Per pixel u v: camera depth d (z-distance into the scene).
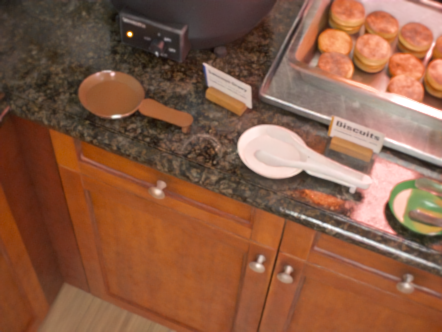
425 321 1.282
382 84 1.241
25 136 1.330
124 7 1.191
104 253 1.620
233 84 1.163
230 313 1.600
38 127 1.282
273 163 1.114
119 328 1.921
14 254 1.502
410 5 1.280
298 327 1.517
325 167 1.132
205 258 1.430
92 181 1.351
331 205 1.111
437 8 1.275
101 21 1.315
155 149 1.160
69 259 1.733
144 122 1.184
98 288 1.797
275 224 1.207
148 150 1.159
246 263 1.361
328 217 1.105
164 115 1.174
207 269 1.467
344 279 1.261
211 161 1.146
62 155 1.319
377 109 1.209
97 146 1.180
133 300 1.783
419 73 1.237
